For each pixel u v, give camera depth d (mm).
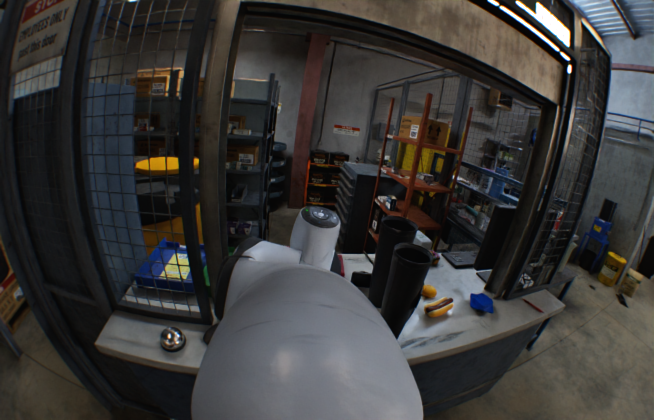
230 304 170
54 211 374
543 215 859
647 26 2666
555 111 768
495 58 610
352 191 2748
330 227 401
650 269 3357
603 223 3313
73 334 470
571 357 1644
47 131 296
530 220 887
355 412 53
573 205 1044
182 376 553
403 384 67
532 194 896
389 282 658
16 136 218
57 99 261
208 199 532
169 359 454
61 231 401
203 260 850
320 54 3366
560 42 597
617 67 4462
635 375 1134
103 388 572
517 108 5384
